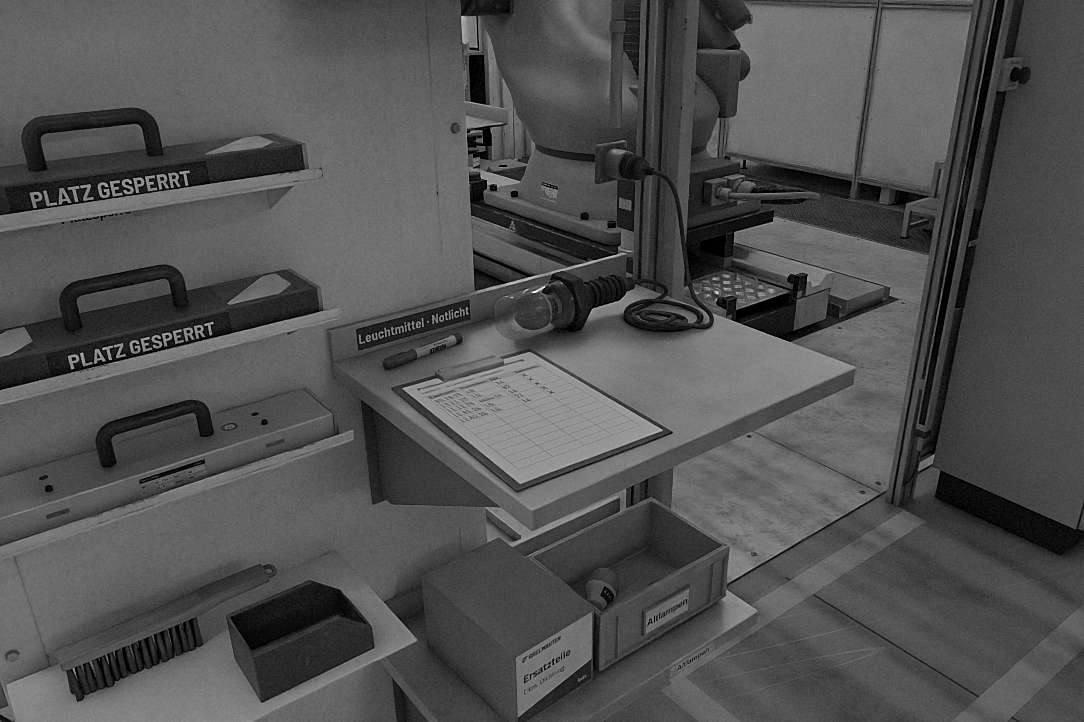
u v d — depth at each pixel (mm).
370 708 1586
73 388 1095
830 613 2137
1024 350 2249
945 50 5070
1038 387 2246
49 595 1162
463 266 1394
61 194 907
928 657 1997
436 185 1317
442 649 1442
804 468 2735
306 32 1127
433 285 1372
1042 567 2285
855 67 5549
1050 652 2005
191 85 1065
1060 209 2091
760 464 2760
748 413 1131
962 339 2377
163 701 1122
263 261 1192
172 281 1047
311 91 1156
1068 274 2115
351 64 1177
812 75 5811
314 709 1506
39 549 1134
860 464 2751
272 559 1356
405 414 1142
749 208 3908
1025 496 2351
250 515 1307
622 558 1672
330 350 1292
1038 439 2281
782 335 3718
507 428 1094
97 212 921
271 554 1352
